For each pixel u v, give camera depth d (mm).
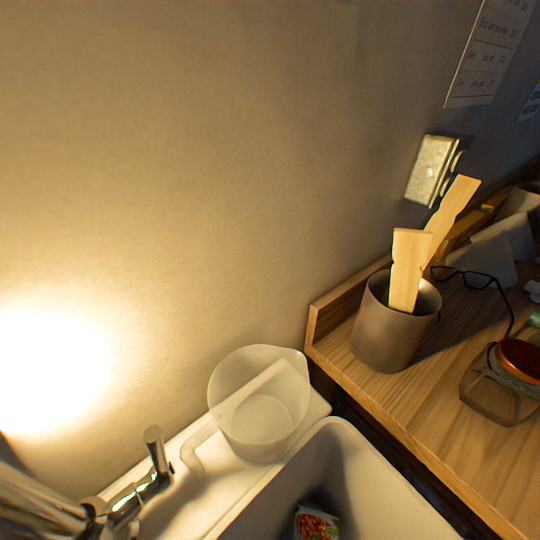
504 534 290
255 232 265
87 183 155
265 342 389
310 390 391
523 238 670
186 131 176
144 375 261
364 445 335
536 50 530
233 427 348
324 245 364
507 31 406
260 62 186
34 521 167
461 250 648
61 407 217
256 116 204
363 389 393
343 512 445
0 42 113
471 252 616
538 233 764
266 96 201
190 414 351
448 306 536
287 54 196
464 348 454
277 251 303
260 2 168
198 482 302
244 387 394
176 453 324
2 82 118
